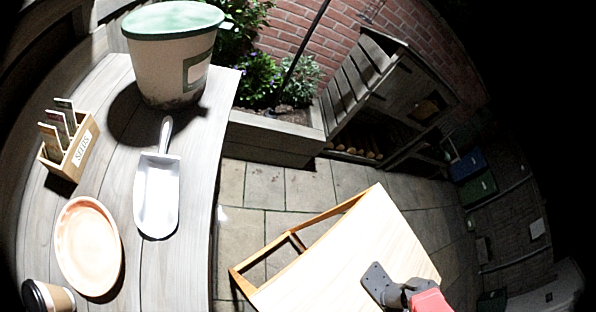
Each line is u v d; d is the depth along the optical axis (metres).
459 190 2.687
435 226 1.874
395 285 0.297
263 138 1.095
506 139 2.095
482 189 2.190
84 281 0.082
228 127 0.981
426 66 0.837
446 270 1.548
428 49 1.155
